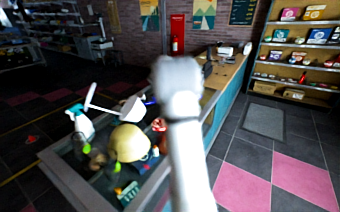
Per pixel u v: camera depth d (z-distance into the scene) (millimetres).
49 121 2641
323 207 1420
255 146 2023
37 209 1480
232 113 2658
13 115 2837
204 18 3217
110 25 4863
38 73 4739
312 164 1782
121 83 3889
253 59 3054
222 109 1968
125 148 778
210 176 1689
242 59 2209
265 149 1976
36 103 3180
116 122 1048
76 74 4558
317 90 2706
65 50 6638
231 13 2894
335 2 2180
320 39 2356
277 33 2602
